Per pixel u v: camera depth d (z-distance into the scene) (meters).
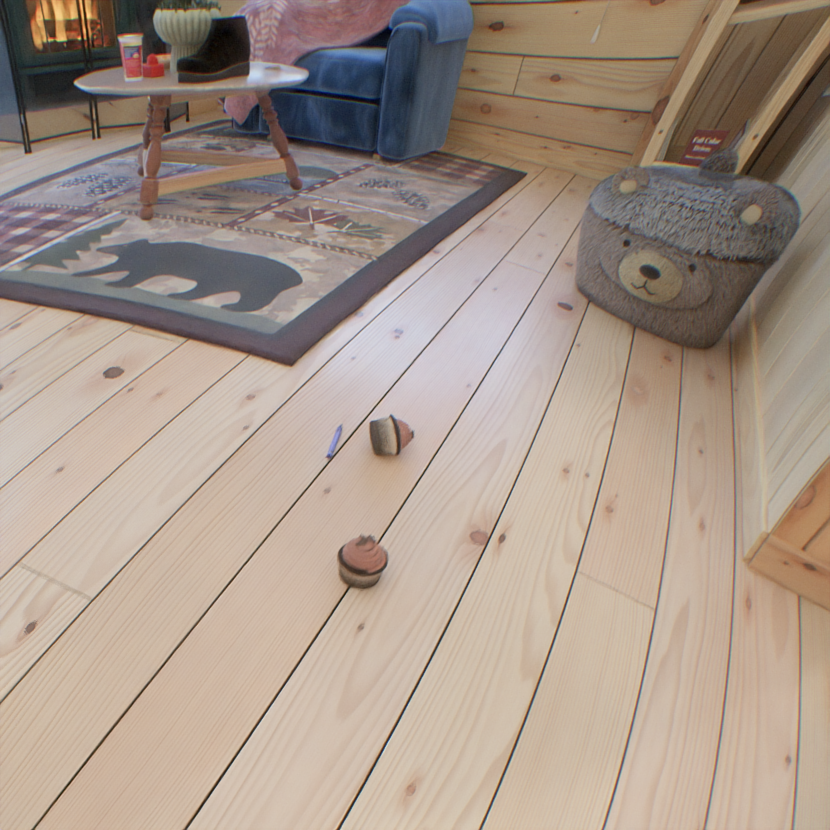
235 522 0.961
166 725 0.777
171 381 1.176
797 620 0.859
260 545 0.940
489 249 1.640
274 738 0.766
